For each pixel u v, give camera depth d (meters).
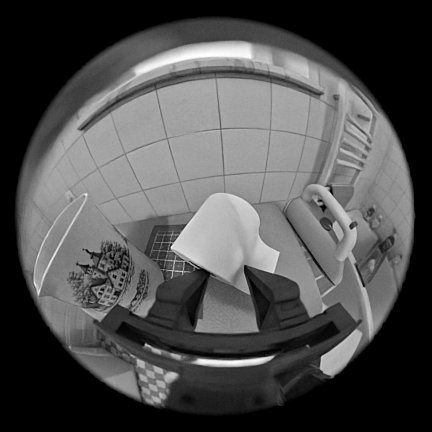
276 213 0.326
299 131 0.248
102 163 0.254
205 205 0.141
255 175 0.375
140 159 0.286
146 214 0.458
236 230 0.114
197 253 0.097
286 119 0.225
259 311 0.071
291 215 0.298
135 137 0.233
